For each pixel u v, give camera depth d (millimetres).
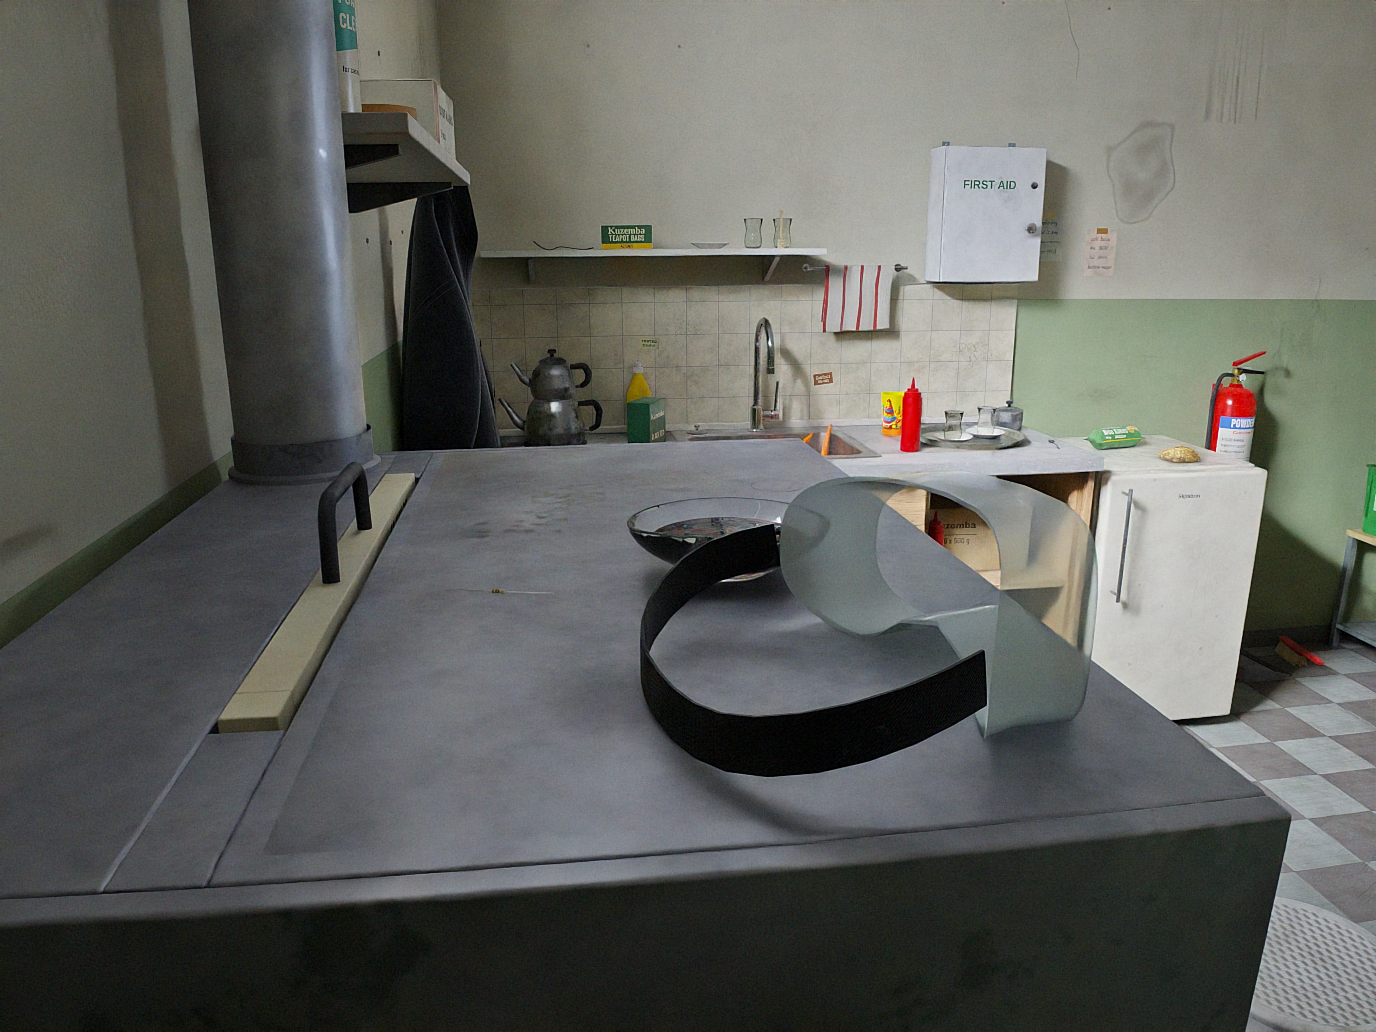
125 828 290
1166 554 2866
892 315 3148
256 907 256
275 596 489
